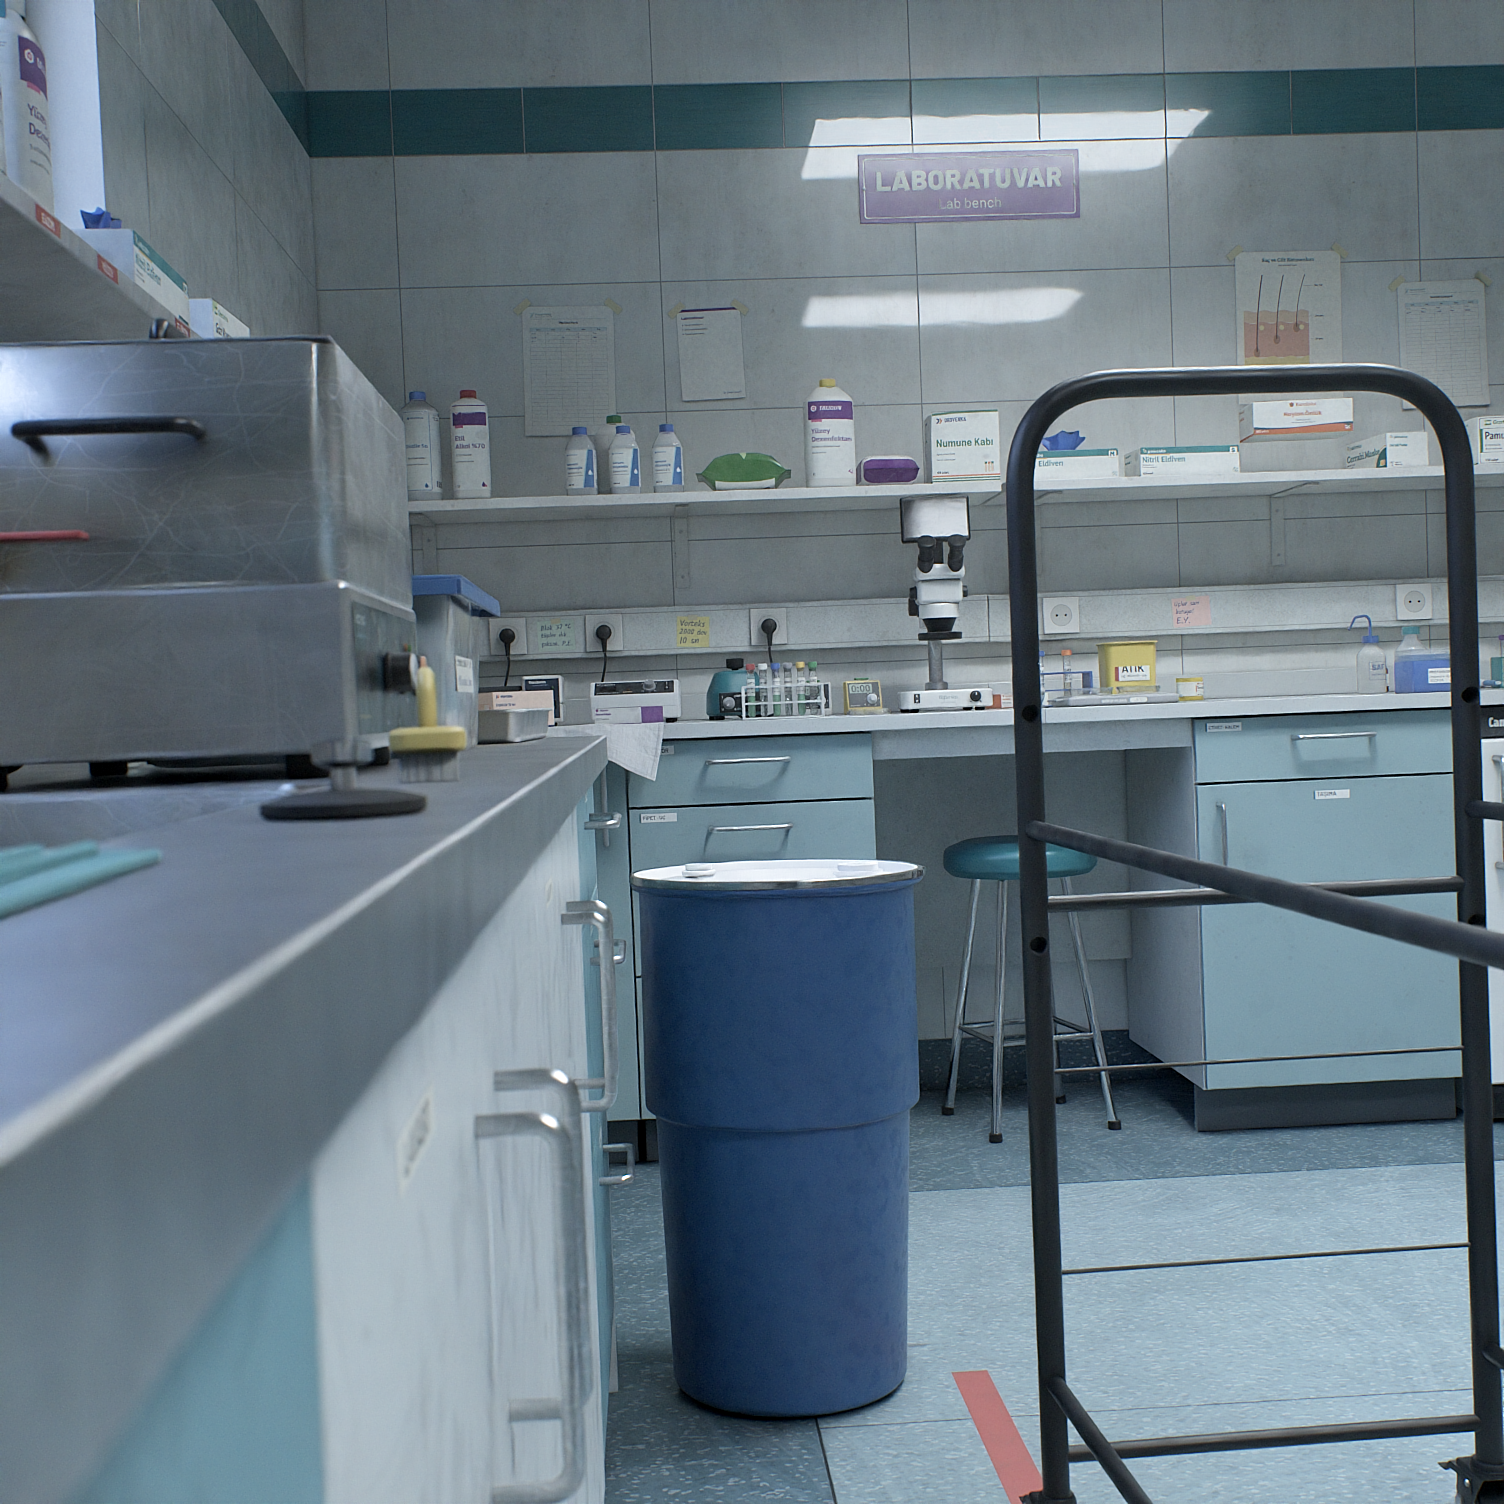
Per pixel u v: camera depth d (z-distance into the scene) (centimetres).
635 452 393.1
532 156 415.8
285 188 381.9
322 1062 31.5
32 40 159.2
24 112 157.8
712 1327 236.0
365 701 115.2
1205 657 428.2
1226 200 425.4
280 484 109.9
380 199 414.0
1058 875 376.4
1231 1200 326.7
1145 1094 413.9
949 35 420.5
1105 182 423.6
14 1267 16.4
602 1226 215.4
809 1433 230.6
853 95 419.6
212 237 313.1
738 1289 233.5
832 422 395.3
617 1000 362.4
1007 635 420.3
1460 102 428.0
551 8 415.1
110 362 109.1
